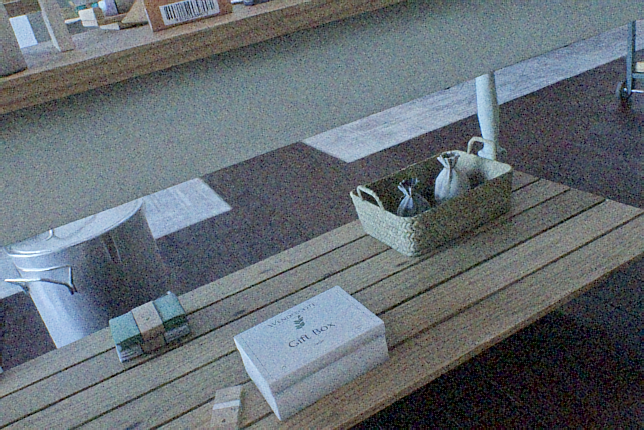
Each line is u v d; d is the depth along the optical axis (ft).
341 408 2.923
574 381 3.731
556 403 3.597
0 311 6.430
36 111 1.753
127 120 1.882
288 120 2.145
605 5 2.726
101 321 4.897
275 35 1.933
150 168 1.961
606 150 6.902
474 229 4.311
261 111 2.086
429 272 3.903
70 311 4.822
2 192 1.775
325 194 7.520
